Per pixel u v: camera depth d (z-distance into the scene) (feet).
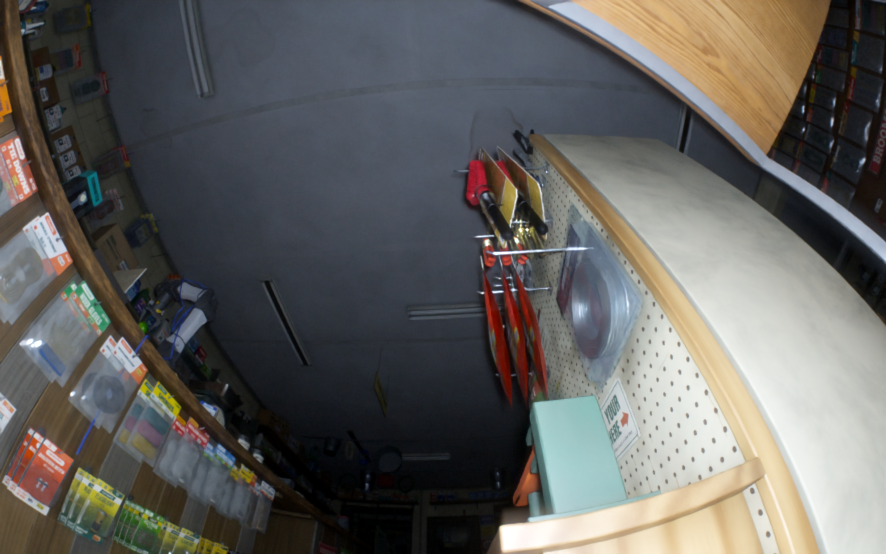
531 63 6.422
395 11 5.794
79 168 4.922
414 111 7.098
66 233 1.672
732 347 0.985
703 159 7.460
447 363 12.202
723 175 7.680
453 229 8.897
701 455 0.929
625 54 1.286
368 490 16.887
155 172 7.586
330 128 7.272
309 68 6.425
